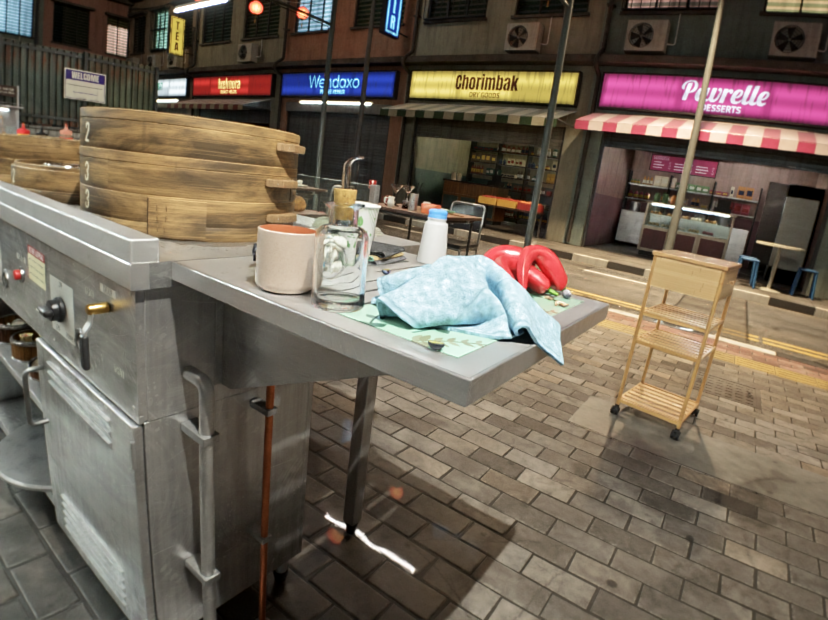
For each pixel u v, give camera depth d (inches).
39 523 47.70
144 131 32.02
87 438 34.59
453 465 71.35
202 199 34.29
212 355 32.68
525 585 50.30
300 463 43.19
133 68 268.19
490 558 53.70
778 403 113.68
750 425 98.61
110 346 30.36
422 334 21.17
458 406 90.65
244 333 31.34
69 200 44.95
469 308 22.23
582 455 78.88
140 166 32.61
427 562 52.02
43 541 45.67
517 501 64.74
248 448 37.55
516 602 48.02
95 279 30.48
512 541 57.07
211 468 31.56
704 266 82.89
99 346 31.50
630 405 94.15
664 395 109.60
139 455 30.03
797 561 57.51
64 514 41.89
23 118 230.79
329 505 58.96
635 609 48.39
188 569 35.31
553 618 46.47
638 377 119.23
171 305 29.28
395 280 24.33
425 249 38.67
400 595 47.09
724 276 80.82
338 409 83.12
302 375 28.47
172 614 34.94
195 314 30.83
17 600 38.56
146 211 33.41
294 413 40.93
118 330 29.27
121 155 32.50
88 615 38.87
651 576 53.37
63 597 40.03
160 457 31.18
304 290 24.79
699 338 166.57
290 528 44.29
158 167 32.74
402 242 49.05
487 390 18.69
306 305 23.20
